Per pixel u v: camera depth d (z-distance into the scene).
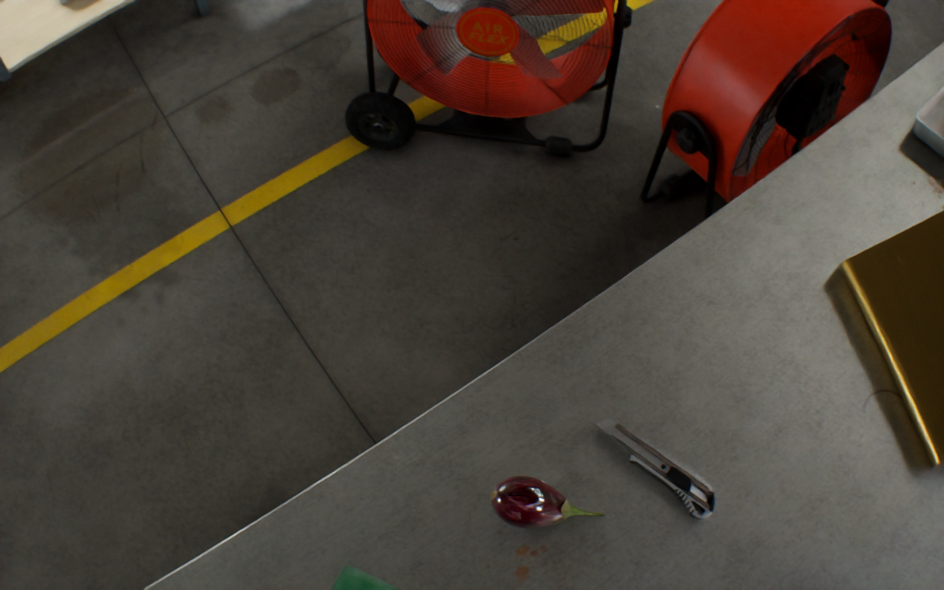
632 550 0.803
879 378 0.890
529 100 2.231
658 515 0.823
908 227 1.015
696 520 0.816
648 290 0.985
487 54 2.025
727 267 0.997
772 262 0.997
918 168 1.075
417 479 0.865
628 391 0.910
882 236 1.009
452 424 0.901
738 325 0.948
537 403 0.909
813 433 0.860
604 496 0.840
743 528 0.805
